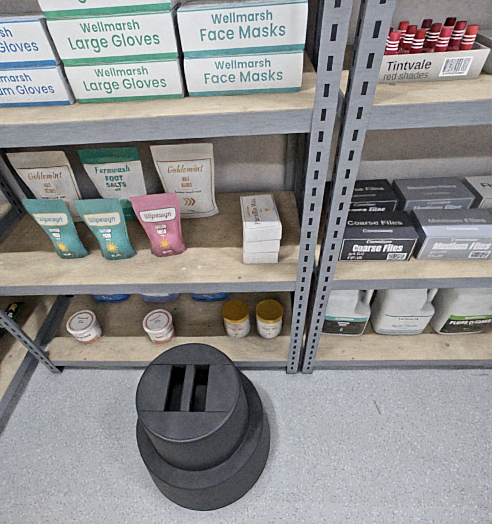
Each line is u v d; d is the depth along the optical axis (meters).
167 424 0.743
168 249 0.928
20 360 1.228
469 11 0.802
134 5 0.518
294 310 0.940
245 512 0.939
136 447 1.080
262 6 0.512
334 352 1.177
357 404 1.138
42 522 0.952
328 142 0.576
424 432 1.062
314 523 0.913
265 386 1.205
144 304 1.390
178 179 0.972
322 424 1.098
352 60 0.506
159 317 1.218
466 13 0.804
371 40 0.465
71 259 0.964
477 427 1.064
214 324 1.296
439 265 0.859
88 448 1.086
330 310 1.118
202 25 0.531
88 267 0.934
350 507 0.934
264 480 0.993
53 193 1.014
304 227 0.718
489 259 0.863
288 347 1.203
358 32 0.474
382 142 1.043
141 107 0.590
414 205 0.945
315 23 0.806
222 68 0.574
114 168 0.960
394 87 0.585
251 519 0.927
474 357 1.131
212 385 0.804
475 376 1.184
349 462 1.014
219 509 0.948
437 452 1.020
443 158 1.076
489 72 0.604
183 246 0.948
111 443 1.093
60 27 0.538
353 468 1.002
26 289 0.908
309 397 1.166
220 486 0.837
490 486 0.952
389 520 0.909
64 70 0.601
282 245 0.952
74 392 1.230
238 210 1.089
